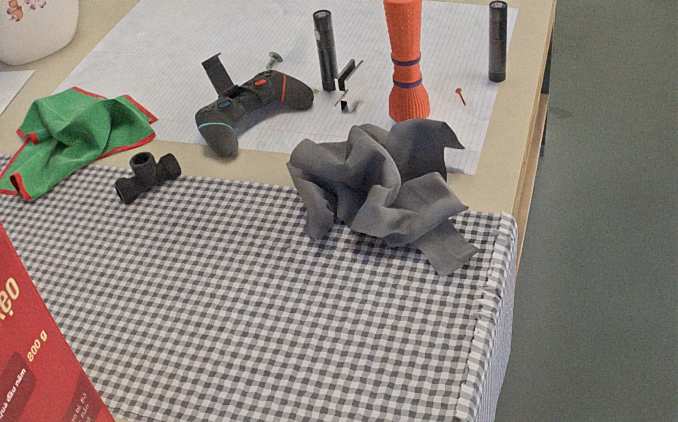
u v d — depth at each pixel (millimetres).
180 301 794
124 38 1217
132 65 1149
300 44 1151
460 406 681
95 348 753
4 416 452
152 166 899
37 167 945
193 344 753
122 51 1185
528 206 1710
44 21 1147
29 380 480
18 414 467
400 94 968
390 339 745
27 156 994
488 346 737
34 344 485
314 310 777
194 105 1054
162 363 737
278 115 1021
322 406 694
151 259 841
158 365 735
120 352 748
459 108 1007
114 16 1281
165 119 1035
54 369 510
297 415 688
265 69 1106
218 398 705
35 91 1125
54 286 819
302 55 1127
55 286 819
